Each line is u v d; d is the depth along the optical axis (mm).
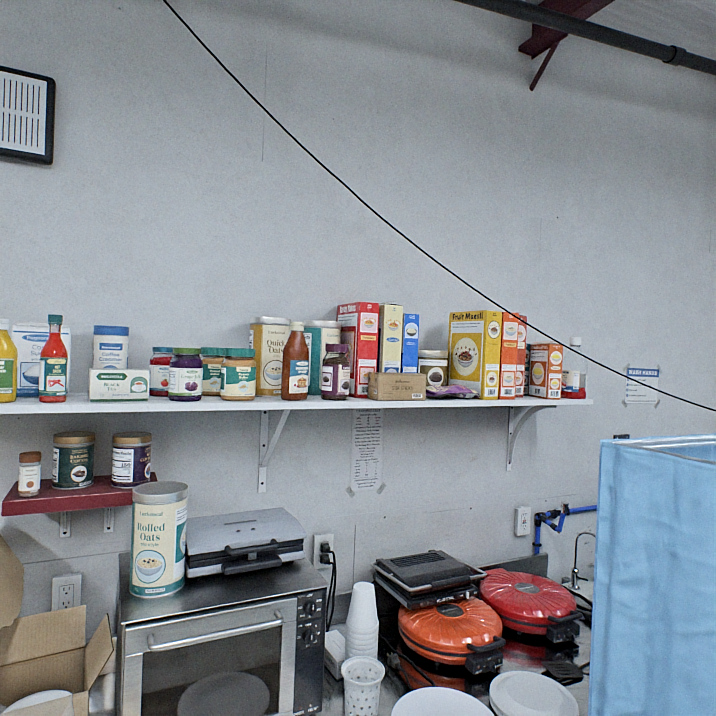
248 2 1623
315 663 1290
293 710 1267
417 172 1920
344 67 1776
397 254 1892
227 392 1382
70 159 1419
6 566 1235
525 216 2163
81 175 1432
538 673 1527
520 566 2128
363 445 1853
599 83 2336
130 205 1490
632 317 2487
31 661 1200
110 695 1356
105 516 1482
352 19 1783
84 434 1374
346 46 1777
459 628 1568
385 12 1840
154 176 1516
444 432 2011
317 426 1772
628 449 1032
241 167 1629
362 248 1828
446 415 2013
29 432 1396
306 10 1708
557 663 1561
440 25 1945
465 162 2017
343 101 1778
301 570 1366
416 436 1954
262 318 1527
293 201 1709
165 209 1532
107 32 1450
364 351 1613
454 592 1704
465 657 1511
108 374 1247
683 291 2658
